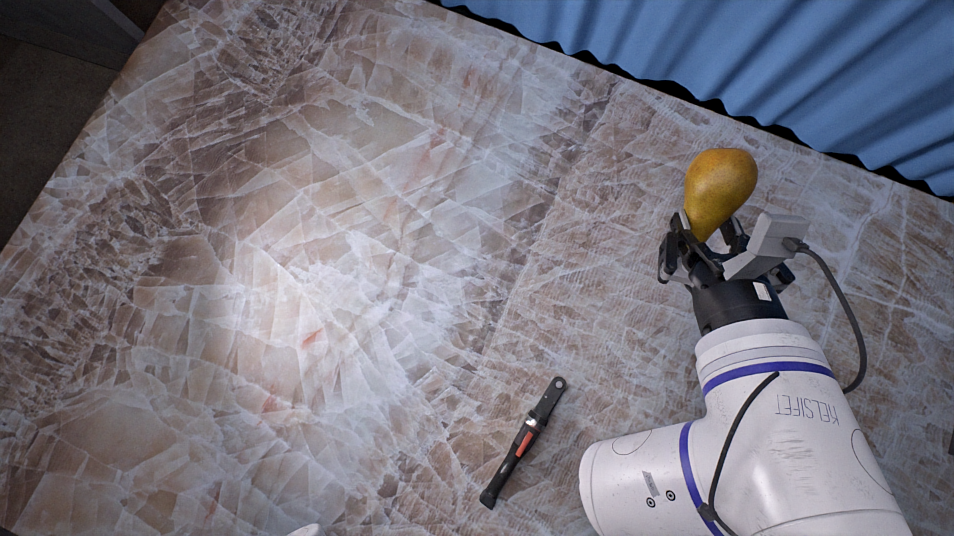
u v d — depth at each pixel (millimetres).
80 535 730
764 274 439
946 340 774
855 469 271
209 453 752
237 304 799
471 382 769
